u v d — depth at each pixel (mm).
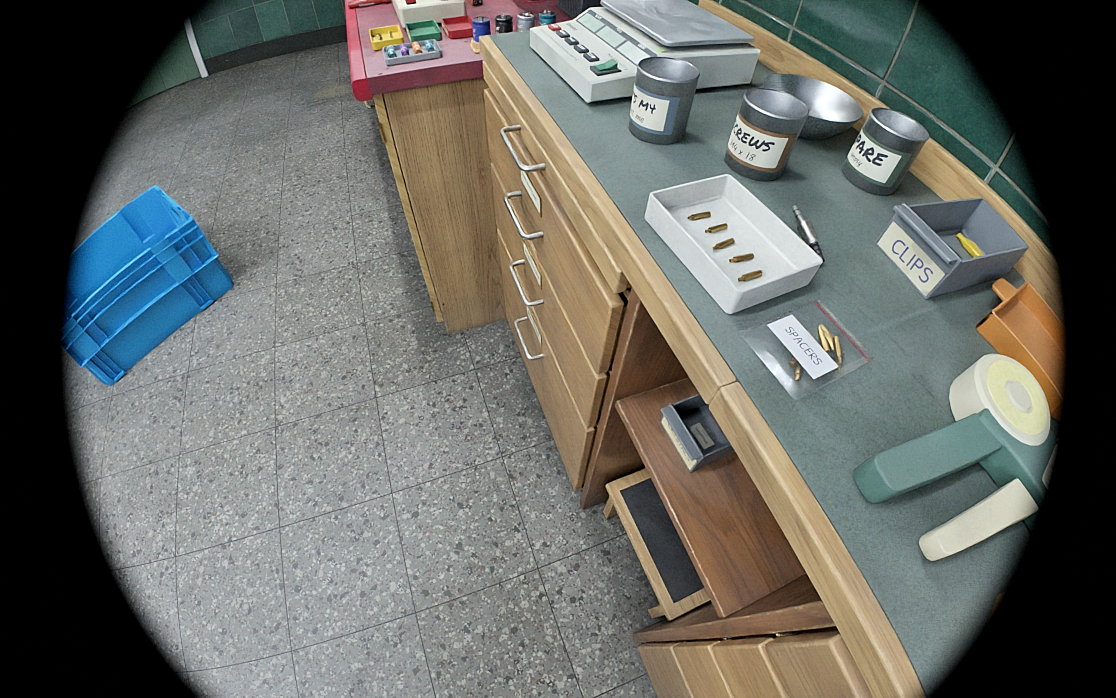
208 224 1699
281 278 1528
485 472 1154
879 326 367
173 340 1353
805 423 310
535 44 657
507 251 1000
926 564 251
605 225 442
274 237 1655
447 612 959
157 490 1063
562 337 724
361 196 1814
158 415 1192
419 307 1471
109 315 1142
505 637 935
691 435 551
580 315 594
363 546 1031
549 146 536
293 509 1070
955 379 331
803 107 447
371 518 1071
